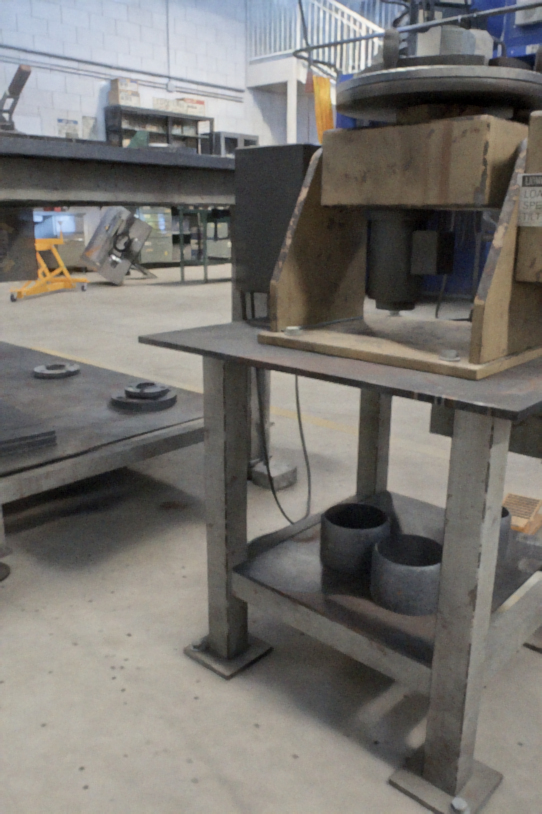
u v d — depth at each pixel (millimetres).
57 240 6114
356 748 960
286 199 1085
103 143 1339
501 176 858
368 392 1348
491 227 4513
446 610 816
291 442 2263
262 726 1001
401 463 2078
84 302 5837
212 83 10221
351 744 967
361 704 1048
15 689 1073
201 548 1538
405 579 953
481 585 789
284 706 1042
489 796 875
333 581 1056
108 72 8982
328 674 1117
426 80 821
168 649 1178
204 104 9929
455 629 812
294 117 10344
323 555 1109
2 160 1247
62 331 4380
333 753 951
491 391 754
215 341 1041
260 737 979
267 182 1105
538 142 784
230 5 10259
